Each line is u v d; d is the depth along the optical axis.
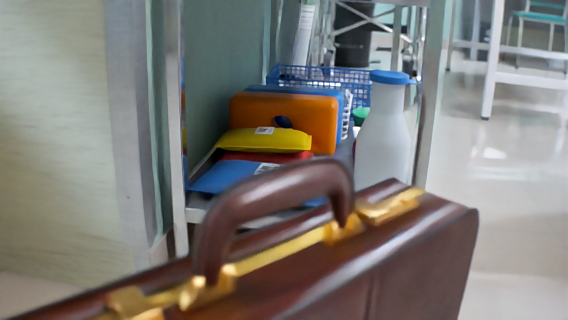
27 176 0.807
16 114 0.767
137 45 0.704
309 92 1.135
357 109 1.308
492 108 2.339
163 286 0.333
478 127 1.992
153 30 0.757
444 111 2.224
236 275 0.351
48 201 0.818
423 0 0.664
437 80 0.700
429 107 0.715
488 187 1.383
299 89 1.156
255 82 1.550
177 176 0.824
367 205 0.446
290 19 1.635
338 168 0.371
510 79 2.015
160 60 0.800
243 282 0.343
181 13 0.737
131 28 0.682
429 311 0.454
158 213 0.852
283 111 1.067
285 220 0.433
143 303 0.299
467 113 2.212
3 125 0.780
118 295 0.305
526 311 0.829
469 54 4.234
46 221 0.834
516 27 4.409
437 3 0.661
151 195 0.811
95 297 0.315
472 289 0.902
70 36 0.703
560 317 0.806
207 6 1.008
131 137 0.743
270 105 1.067
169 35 0.740
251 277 0.349
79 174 0.786
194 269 0.307
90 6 0.681
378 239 0.406
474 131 1.932
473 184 1.402
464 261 0.476
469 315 0.826
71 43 0.707
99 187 0.788
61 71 0.726
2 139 0.790
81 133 0.758
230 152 1.024
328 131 1.069
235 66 1.288
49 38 0.709
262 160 0.996
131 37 0.687
